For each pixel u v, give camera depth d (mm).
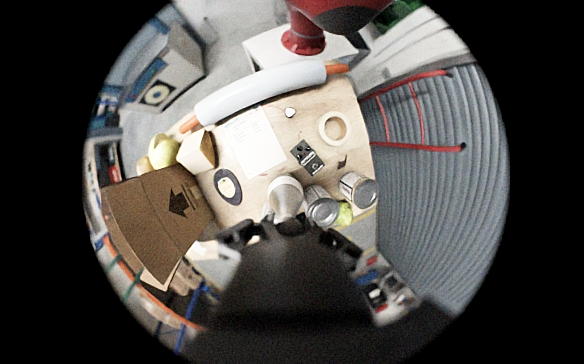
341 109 388
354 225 1614
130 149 872
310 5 85
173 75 547
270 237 92
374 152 1299
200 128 348
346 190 389
